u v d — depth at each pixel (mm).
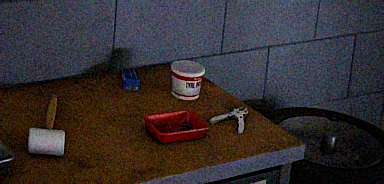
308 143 2957
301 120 3069
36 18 2625
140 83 2756
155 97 2671
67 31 2696
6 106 2502
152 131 2429
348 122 3075
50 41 2671
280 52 3220
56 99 2528
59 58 2703
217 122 2557
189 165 2299
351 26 3399
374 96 3575
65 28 2689
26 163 2216
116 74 2800
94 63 2779
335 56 3389
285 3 3176
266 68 3206
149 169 2257
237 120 2572
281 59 3232
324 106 3423
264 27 3147
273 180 2493
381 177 2725
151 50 2892
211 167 2312
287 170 2512
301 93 3334
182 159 2326
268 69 3208
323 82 3387
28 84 2666
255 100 3209
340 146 2963
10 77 2624
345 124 3064
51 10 2647
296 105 3335
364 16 3427
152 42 2886
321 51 3339
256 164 2403
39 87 2646
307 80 3335
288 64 3258
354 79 3482
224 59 3078
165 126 2485
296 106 3336
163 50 2919
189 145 2404
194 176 2286
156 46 2899
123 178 2200
